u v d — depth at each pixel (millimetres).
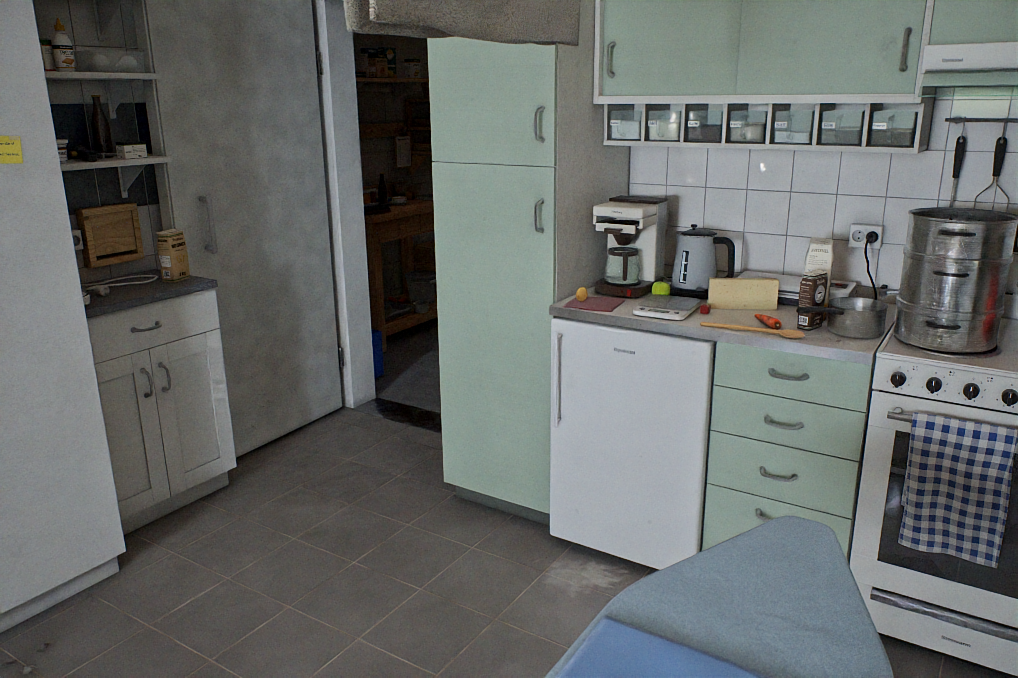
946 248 2038
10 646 2392
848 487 2290
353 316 4082
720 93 2487
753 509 2468
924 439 2047
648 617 1101
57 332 2393
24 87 2214
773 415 2357
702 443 2468
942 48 2019
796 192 2715
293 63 3553
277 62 3475
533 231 2648
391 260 5820
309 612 2536
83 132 2955
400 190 5594
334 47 3701
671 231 2990
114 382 2805
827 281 2339
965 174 2432
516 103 2562
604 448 2666
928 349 2141
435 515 3115
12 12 2160
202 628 2465
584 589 2640
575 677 981
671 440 2521
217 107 3241
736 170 2803
